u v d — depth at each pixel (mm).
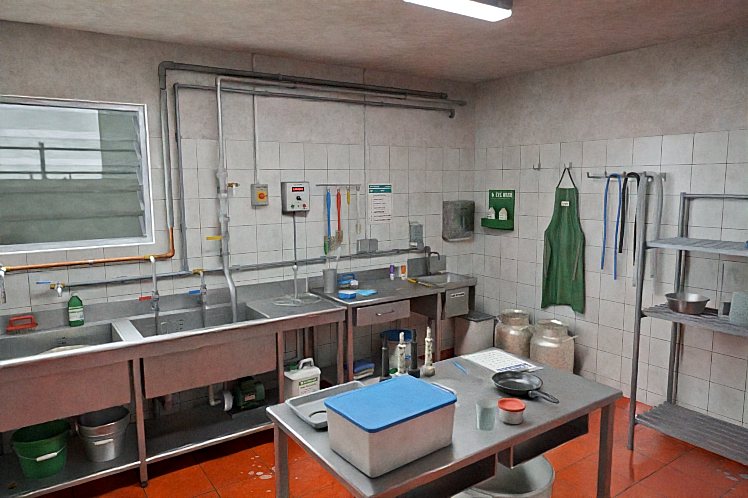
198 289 3593
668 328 3576
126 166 3389
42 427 2929
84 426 2861
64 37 3009
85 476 2779
